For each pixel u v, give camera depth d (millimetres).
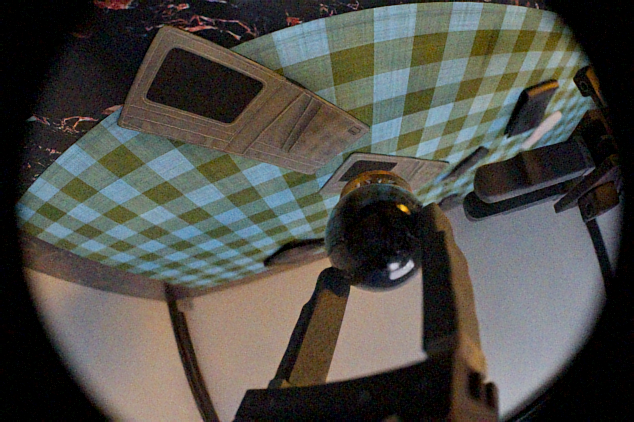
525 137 448
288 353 138
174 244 375
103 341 397
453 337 71
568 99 346
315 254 686
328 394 78
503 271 667
